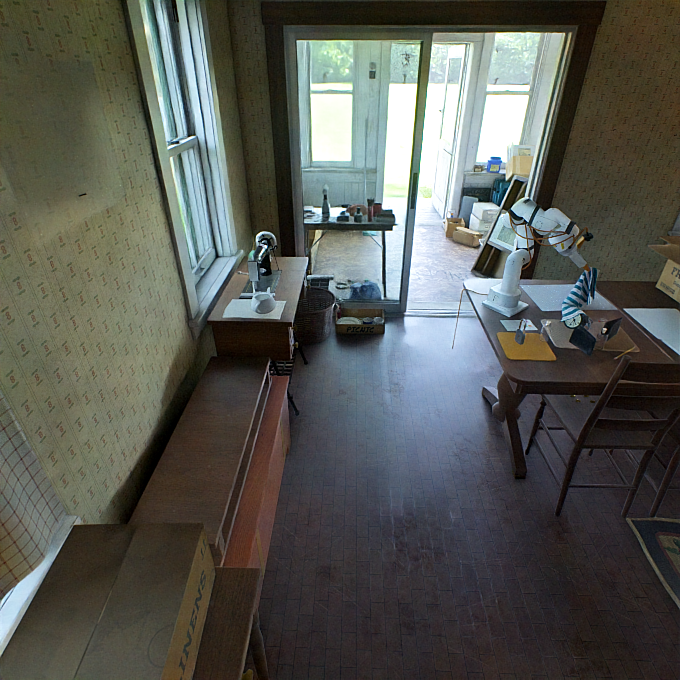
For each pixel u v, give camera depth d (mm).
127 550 955
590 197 3186
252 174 3176
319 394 2864
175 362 1968
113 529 996
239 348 2254
